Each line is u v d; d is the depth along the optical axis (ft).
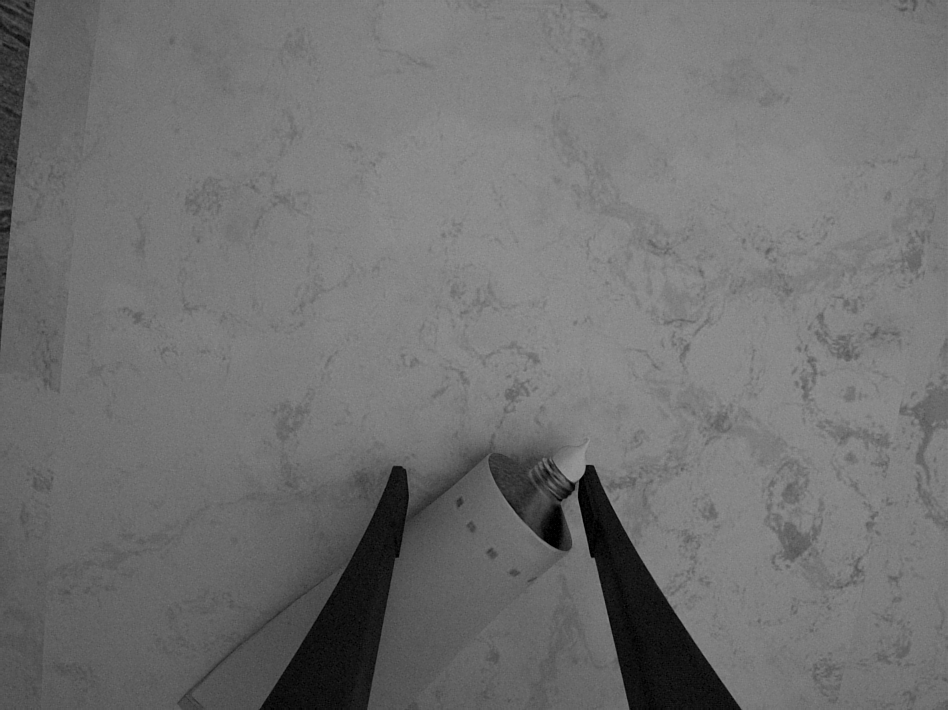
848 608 0.633
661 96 0.601
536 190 0.611
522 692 0.649
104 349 0.635
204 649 0.656
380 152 0.613
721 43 0.596
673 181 0.607
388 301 0.623
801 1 0.593
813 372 0.616
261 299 0.627
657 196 0.608
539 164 0.609
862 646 0.638
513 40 0.601
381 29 0.604
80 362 0.637
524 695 0.649
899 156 0.599
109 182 0.623
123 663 0.660
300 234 0.621
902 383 0.615
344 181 0.616
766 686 0.641
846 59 0.593
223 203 0.621
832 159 0.601
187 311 0.630
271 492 0.641
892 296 0.609
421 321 0.624
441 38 0.603
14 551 0.658
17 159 0.626
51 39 0.617
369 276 0.622
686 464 0.627
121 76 0.614
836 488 0.624
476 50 0.603
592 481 0.544
